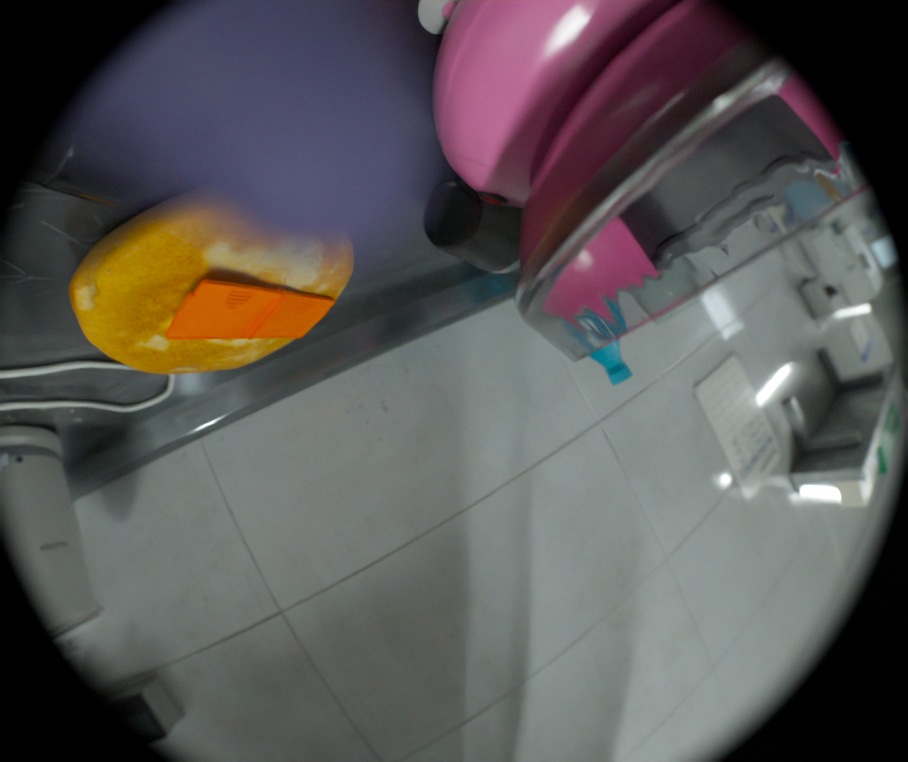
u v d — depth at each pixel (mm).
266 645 415
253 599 429
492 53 133
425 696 441
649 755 471
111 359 277
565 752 451
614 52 124
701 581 586
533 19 117
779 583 631
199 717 360
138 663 361
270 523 462
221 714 370
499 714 453
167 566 412
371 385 546
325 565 464
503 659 479
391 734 414
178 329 213
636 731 481
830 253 955
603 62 128
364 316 513
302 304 295
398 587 478
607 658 511
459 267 520
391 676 440
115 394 328
